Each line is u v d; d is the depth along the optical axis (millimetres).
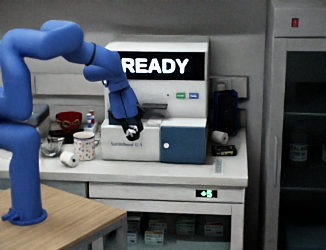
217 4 2828
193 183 2418
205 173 2434
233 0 2815
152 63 2533
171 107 2580
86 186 2512
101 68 2254
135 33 2904
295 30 2262
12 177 2071
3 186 2528
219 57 2895
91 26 2916
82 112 3020
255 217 3105
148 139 2524
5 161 2572
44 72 2997
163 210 2486
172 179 2422
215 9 2835
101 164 2532
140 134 2521
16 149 2024
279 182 2434
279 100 2341
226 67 2905
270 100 2367
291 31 2265
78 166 2514
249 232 3132
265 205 2502
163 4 2852
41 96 3039
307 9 2237
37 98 3044
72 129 2820
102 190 2488
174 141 2500
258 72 2897
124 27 2901
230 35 2861
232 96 2779
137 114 2428
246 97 2888
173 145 2505
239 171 2450
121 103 2390
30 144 2029
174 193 2460
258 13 2820
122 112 2407
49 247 1955
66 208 2213
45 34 1944
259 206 2955
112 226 2142
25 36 1967
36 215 2115
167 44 2598
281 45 2283
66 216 2155
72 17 2913
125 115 2406
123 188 2476
